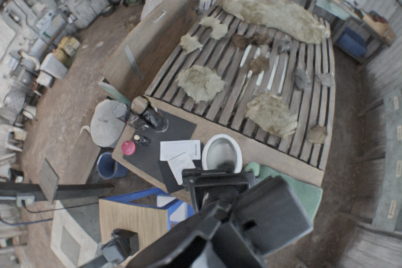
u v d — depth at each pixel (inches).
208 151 12.37
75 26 91.37
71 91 73.31
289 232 3.50
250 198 4.63
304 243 42.01
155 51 43.87
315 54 26.39
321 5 41.93
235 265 3.54
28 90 73.15
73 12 69.63
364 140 48.45
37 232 50.62
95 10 86.97
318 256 38.84
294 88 24.60
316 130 20.85
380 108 39.56
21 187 16.27
